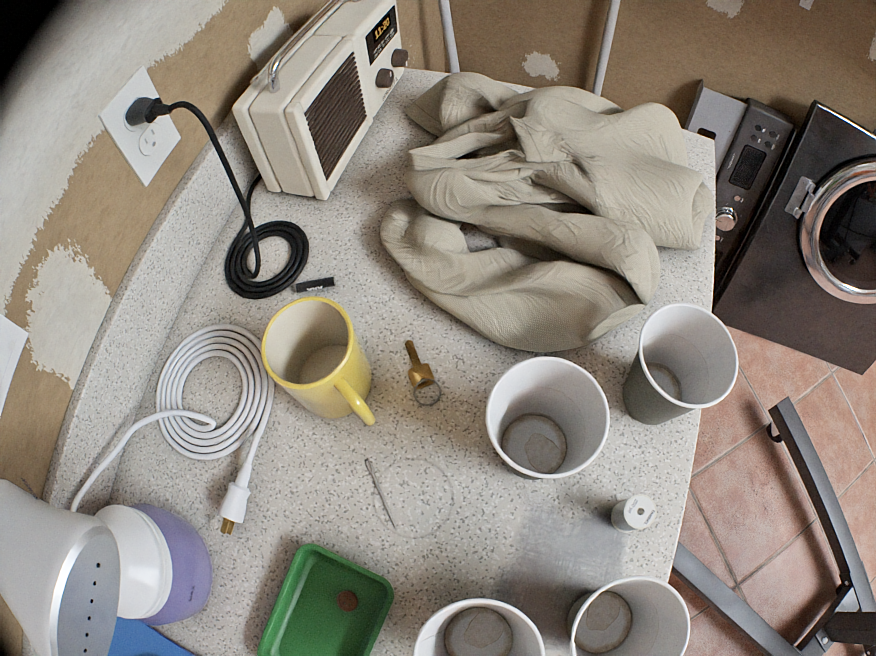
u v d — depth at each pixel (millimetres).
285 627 406
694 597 1228
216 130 499
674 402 375
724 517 1308
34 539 181
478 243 553
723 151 1135
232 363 501
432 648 356
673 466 467
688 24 892
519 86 654
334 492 457
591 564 435
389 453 471
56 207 304
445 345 510
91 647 191
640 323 520
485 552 439
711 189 592
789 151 1034
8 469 293
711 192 542
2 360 274
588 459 360
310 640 403
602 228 462
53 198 296
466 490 459
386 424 481
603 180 472
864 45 690
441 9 895
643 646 362
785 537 1277
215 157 498
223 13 412
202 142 486
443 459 470
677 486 460
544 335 481
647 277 454
